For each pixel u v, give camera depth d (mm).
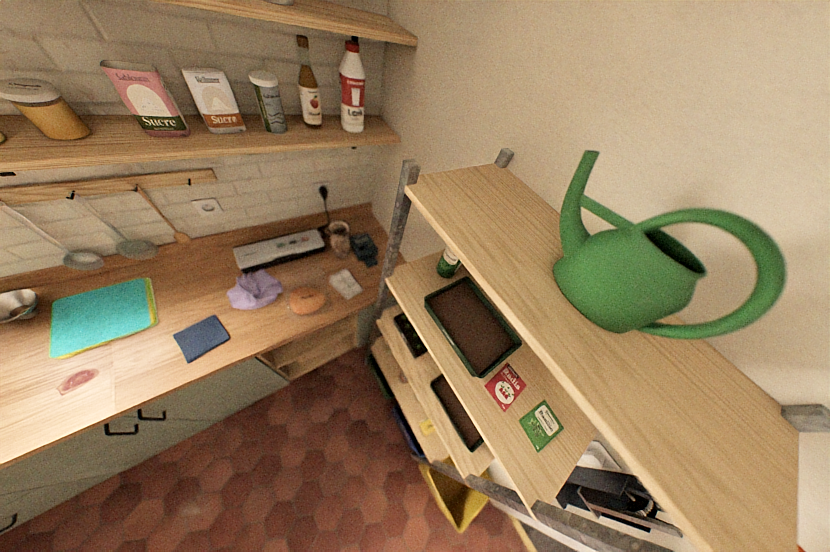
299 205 1188
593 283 348
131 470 1226
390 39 682
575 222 377
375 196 1373
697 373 372
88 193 724
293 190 1106
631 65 385
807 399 357
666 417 313
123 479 1203
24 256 771
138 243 924
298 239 1137
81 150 549
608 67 407
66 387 717
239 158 885
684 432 307
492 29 539
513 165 611
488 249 418
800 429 353
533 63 496
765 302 249
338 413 1584
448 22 621
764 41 289
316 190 1164
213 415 1222
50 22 500
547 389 675
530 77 510
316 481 1372
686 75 344
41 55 523
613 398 310
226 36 643
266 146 724
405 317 1045
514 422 602
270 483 1322
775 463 314
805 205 304
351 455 1477
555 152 521
